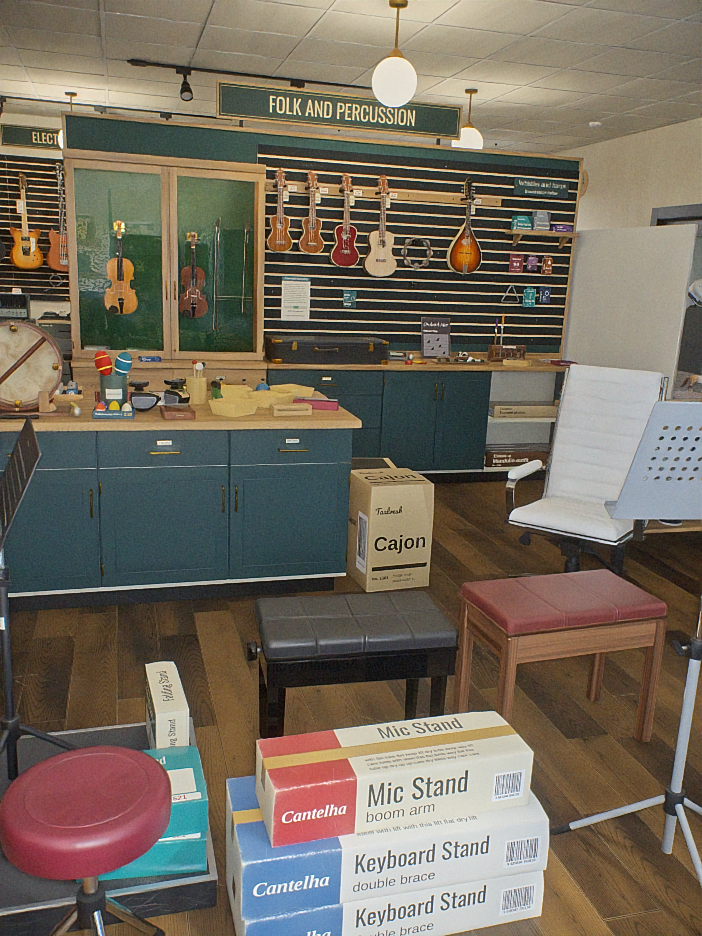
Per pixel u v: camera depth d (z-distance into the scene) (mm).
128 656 3161
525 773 1912
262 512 3625
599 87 6318
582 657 3322
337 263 5665
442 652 2404
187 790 1968
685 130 7504
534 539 4776
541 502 3700
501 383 6341
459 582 4061
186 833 1945
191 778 2014
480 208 5957
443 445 5804
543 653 2505
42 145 8886
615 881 2104
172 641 3300
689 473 1875
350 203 5636
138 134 5251
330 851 1759
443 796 1856
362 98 5617
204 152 5381
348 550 4089
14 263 8978
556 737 2739
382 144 5670
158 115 8410
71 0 4767
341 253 5658
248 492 3584
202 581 3650
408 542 3895
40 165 8923
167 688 2310
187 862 1945
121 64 6271
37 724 2682
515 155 5926
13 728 2142
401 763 1837
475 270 5956
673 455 1836
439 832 1829
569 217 6160
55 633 3327
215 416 3550
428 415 5716
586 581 2777
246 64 6071
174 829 1933
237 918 1839
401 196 5759
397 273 5909
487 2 4453
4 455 3274
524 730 2771
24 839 1419
